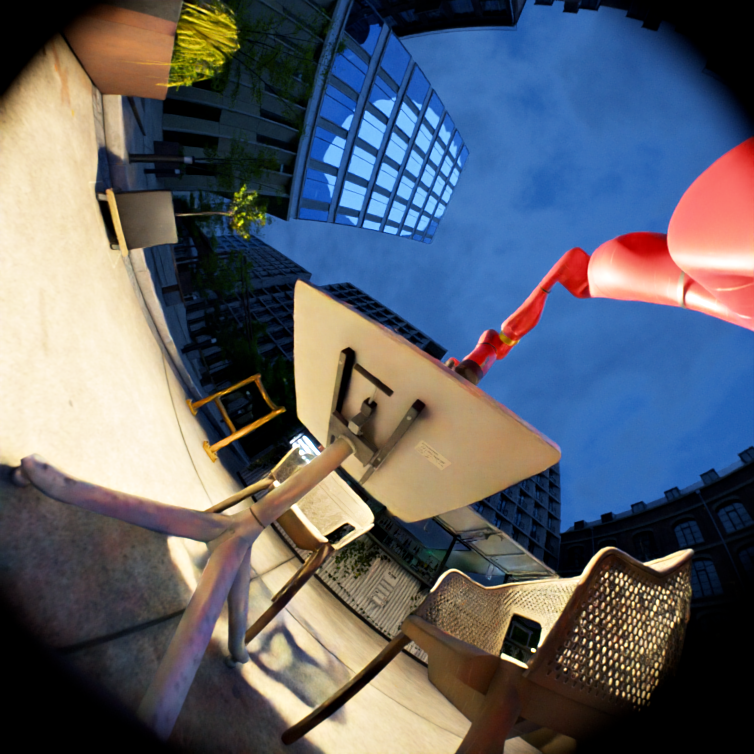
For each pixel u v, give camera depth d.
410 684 0.504
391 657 0.203
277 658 0.252
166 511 0.211
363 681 0.155
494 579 2.802
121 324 0.700
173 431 0.966
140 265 1.151
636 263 0.109
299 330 0.601
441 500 0.455
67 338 0.260
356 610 1.686
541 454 0.244
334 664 0.387
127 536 0.208
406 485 0.537
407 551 4.138
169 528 0.200
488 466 0.322
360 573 2.083
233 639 0.174
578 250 0.273
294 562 1.697
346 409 0.586
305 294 0.508
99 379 0.384
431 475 0.443
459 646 0.131
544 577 1.748
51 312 0.204
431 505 0.494
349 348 0.458
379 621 1.608
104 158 0.457
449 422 0.351
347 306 0.431
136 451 0.451
